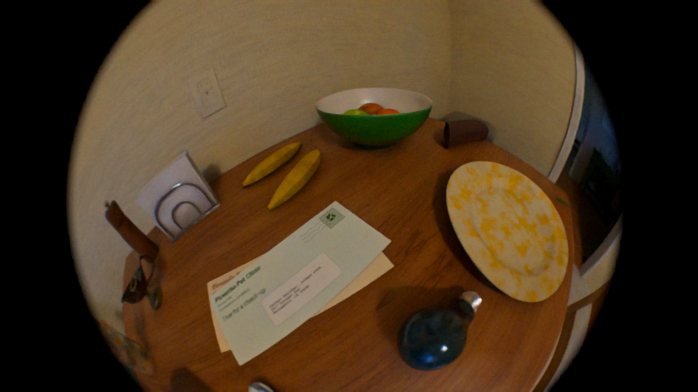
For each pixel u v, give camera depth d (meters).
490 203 0.215
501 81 0.604
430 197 0.248
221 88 0.289
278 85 0.379
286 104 0.426
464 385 0.069
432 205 0.236
